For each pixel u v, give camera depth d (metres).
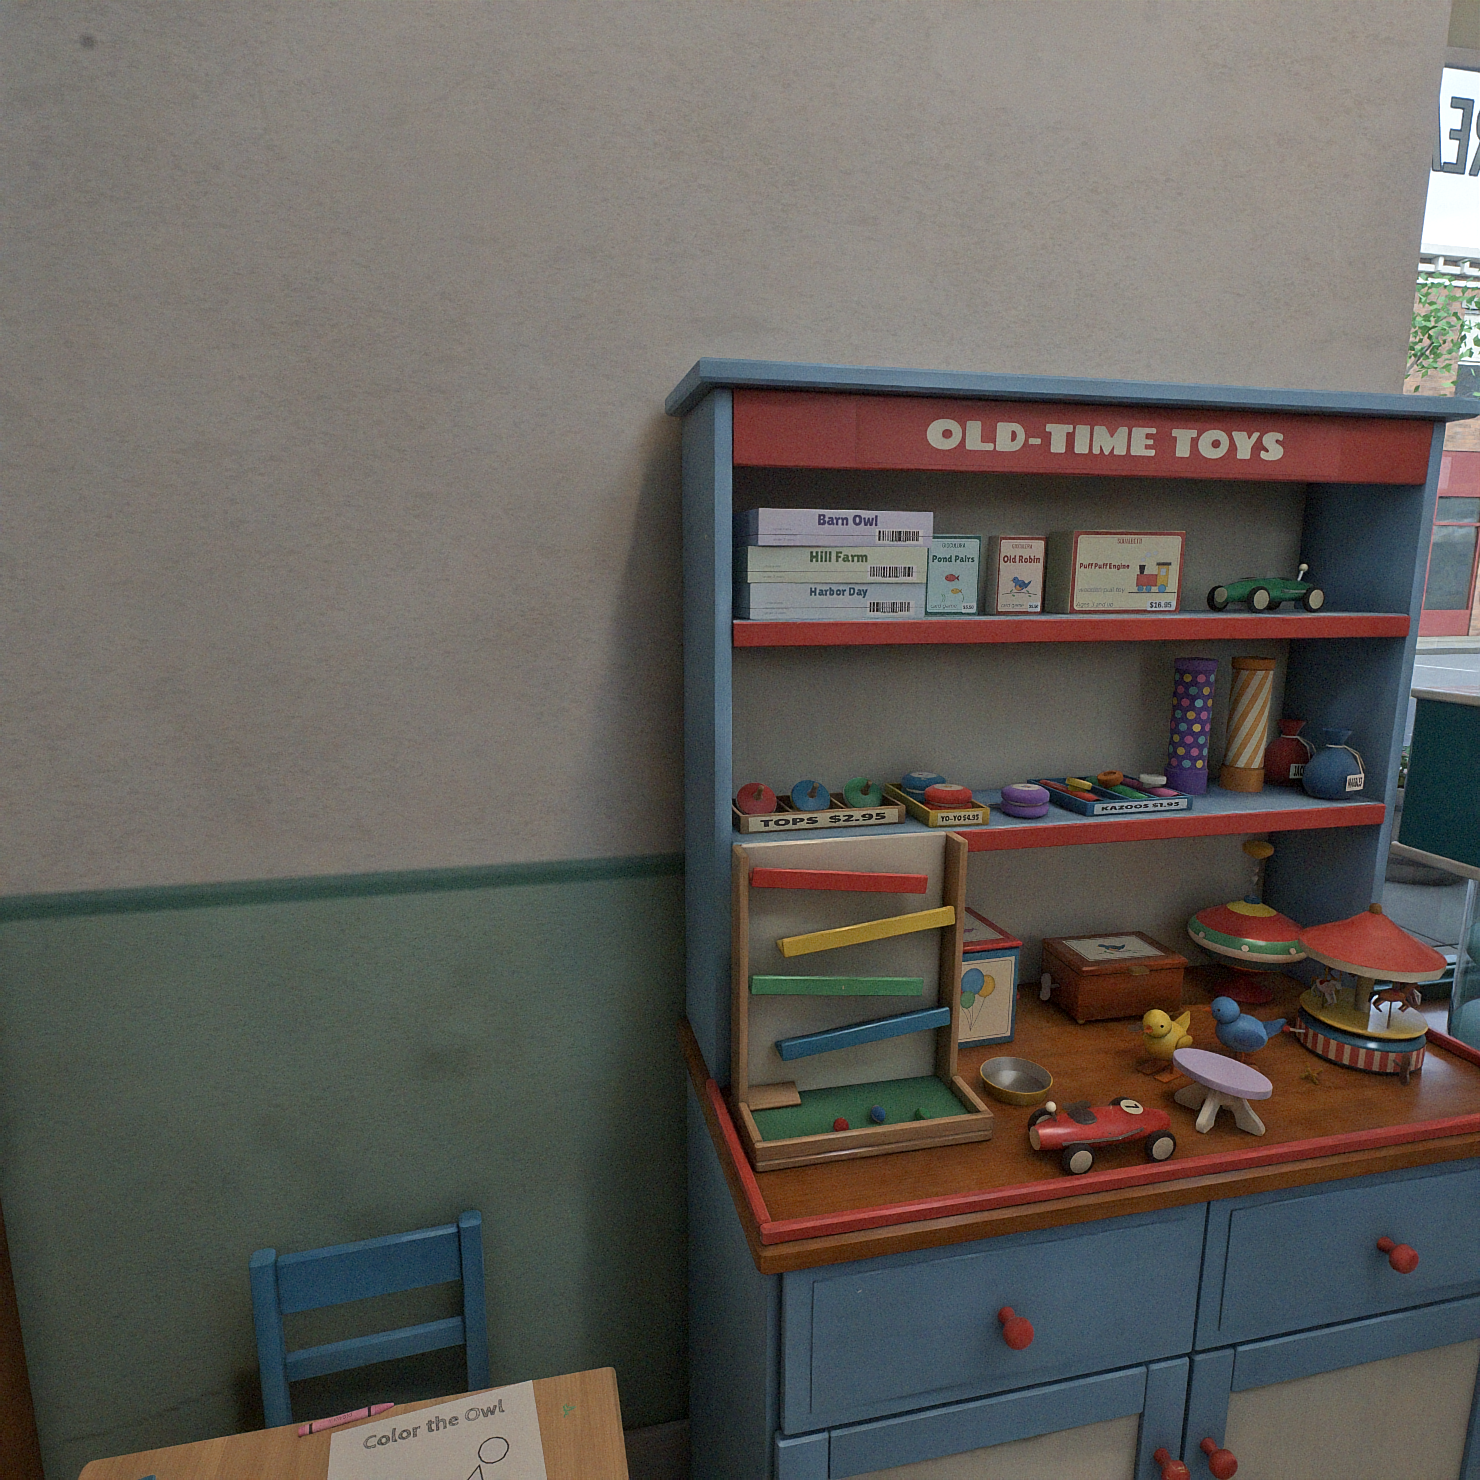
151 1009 1.108
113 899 1.077
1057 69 1.147
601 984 1.228
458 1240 1.185
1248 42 1.194
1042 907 1.319
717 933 1.025
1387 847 1.210
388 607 1.087
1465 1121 0.974
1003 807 1.126
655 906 1.225
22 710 1.023
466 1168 1.232
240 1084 1.147
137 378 0.991
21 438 0.978
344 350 1.030
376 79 0.991
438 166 1.018
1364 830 1.226
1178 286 1.232
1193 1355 0.961
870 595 1.010
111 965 1.090
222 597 1.046
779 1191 0.884
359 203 1.008
